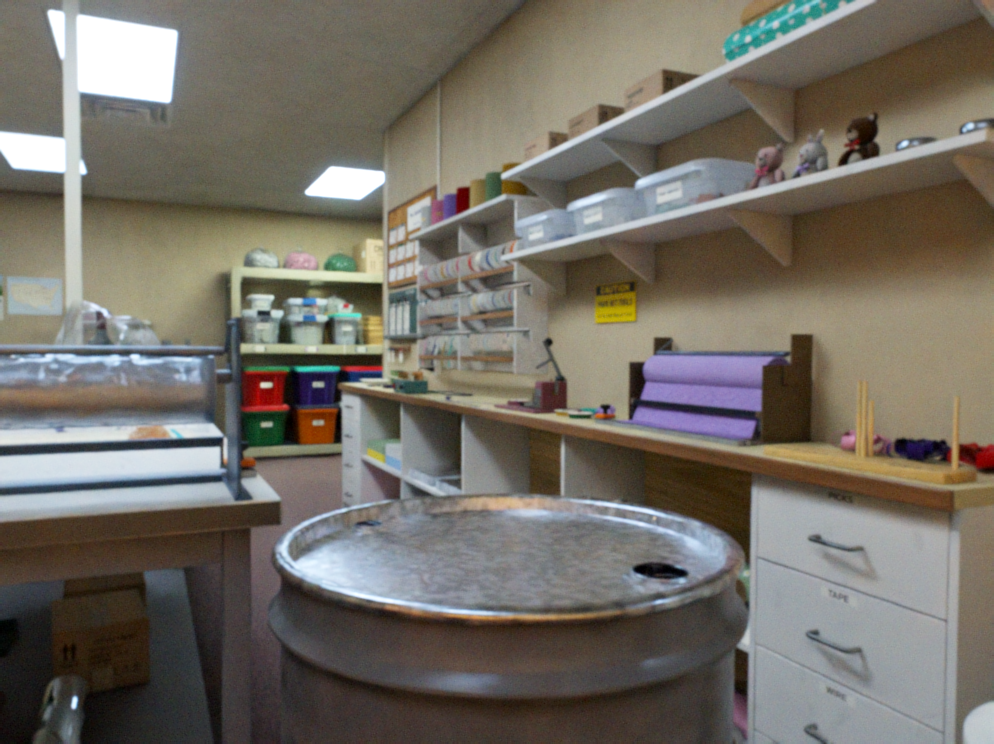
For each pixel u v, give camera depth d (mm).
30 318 7549
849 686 1464
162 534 1079
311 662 836
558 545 1116
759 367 1927
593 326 2890
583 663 776
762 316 2099
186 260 8124
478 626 768
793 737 1592
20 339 7519
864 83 1796
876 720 1410
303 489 6196
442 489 3543
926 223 1657
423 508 1326
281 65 4156
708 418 2060
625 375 2700
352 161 6253
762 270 2098
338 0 3376
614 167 2752
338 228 8786
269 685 2570
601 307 2827
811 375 1931
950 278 1609
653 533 1194
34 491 1175
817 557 1531
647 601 792
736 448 1783
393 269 5151
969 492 1269
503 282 3587
